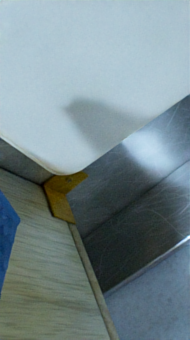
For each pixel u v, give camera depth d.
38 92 0.143
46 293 0.203
